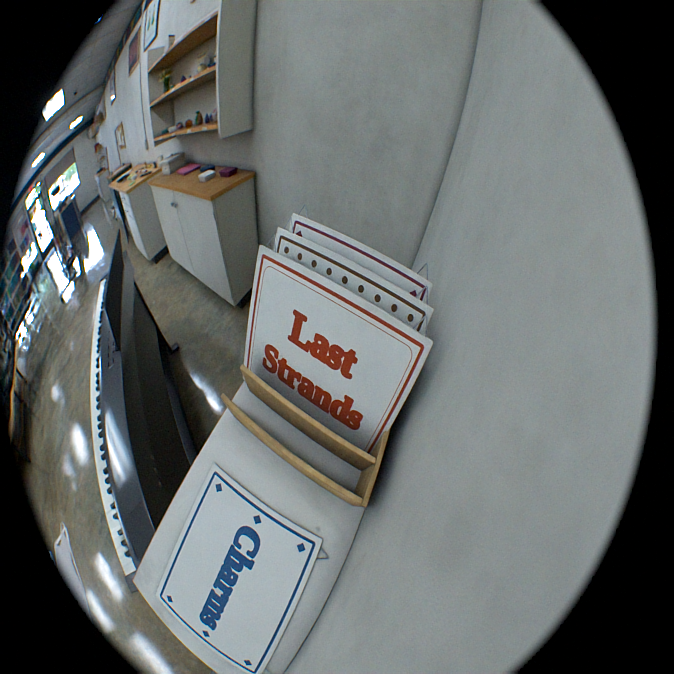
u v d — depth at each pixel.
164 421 0.659
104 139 1.997
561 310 0.058
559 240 0.062
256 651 0.109
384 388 0.267
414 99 0.566
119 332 0.474
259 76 0.733
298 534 0.241
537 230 0.088
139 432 0.396
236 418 0.321
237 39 0.505
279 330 0.308
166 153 1.398
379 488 0.267
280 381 0.333
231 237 1.208
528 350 0.084
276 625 0.148
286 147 0.965
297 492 0.282
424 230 0.888
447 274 0.330
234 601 0.158
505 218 0.145
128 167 1.854
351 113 0.724
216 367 1.308
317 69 0.638
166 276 1.717
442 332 0.271
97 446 0.288
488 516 0.066
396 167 0.787
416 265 0.852
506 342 0.112
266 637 0.131
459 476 0.111
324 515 0.266
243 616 0.145
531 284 0.092
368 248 0.319
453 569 0.065
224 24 0.389
